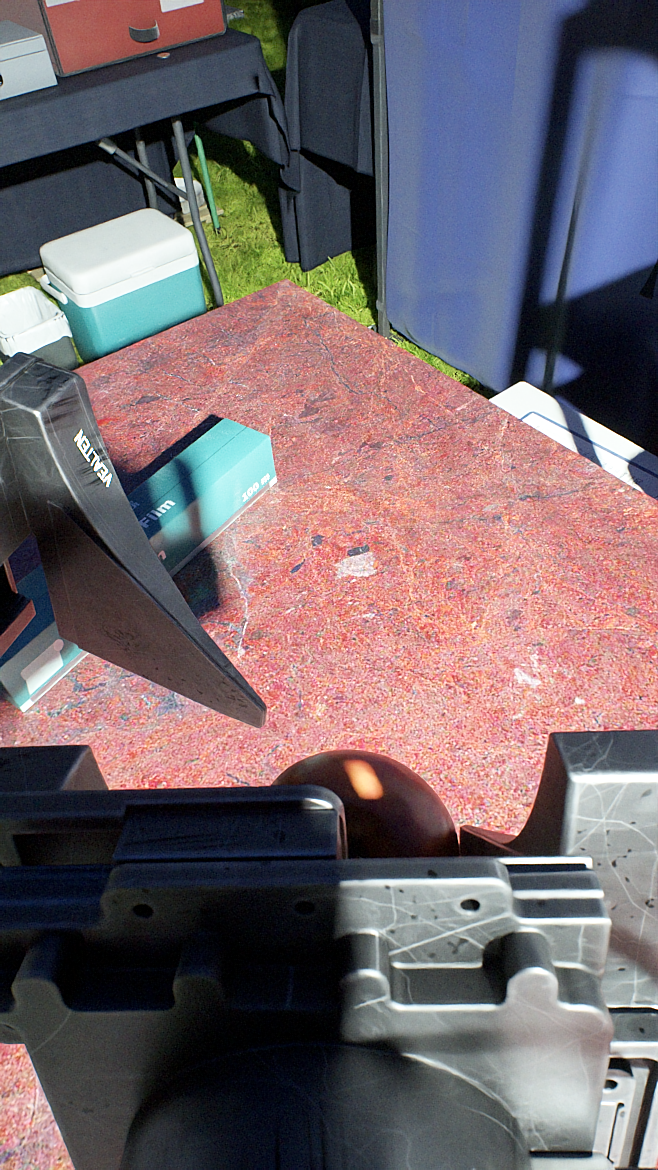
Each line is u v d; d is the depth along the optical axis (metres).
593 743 0.109
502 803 0.524
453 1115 0.091
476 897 0.089
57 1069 0.098
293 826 0.099
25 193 2.217
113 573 0.214
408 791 0.204
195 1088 0.094
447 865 0.090
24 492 0.205
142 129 2.345
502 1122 0.097
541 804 0.120
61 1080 0.099
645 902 0.114
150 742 0.572
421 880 0.088
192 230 2.808
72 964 0.095
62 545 0.214
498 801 0.525
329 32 1.845
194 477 0.683
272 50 4.223
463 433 0.793
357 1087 0.090
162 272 2.047
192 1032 0.094
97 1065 0.098
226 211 2.876
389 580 0.665
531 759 0.544
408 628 0.629
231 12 4.663
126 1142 0.102
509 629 0.622
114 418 0.846
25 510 0.211
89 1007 0.093
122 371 0.908
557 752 0.109
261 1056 0.094
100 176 2.334
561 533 0.690
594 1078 0.096
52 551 0.221
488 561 0.672
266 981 0.095
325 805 0.101
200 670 0.233
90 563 0.215
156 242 2.015
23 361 0.190
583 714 0.566
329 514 0.724
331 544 0.698
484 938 0.092
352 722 0.573
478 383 2.064
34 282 2.622
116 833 0.105
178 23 1.743
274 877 0.090
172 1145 0.090
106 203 2.399
